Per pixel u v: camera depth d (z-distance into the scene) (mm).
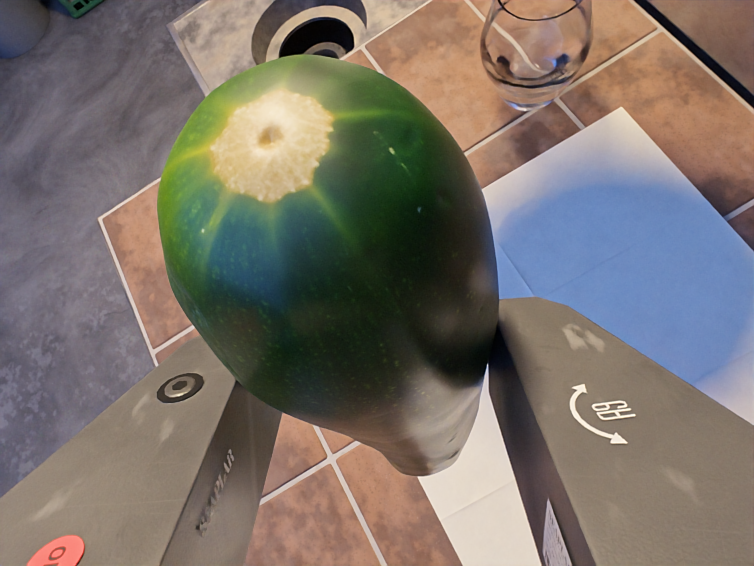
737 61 380
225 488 78
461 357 70
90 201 1535
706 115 391
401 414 75
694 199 374
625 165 393
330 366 56
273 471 393
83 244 1495
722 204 370
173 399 85
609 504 57
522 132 423
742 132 381
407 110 53
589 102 416
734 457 61
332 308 50
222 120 50
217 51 741
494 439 361
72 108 1662
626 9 431
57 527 64
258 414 98
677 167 385
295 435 396
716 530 53
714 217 368
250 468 91
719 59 394
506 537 342
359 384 61
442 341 62
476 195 63
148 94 1600
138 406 85
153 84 1607
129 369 1344
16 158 1658
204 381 89
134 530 62
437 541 353
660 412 69
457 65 454
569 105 419
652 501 57
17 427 1375
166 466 71
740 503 56
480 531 347
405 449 117
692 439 64
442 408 82
